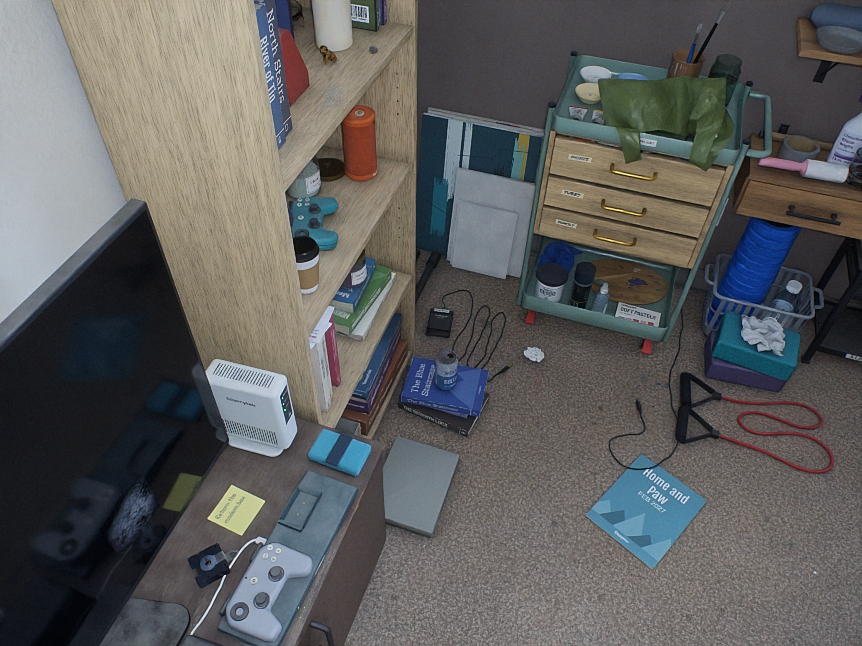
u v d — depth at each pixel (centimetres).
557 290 220.9
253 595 112.3
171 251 118.9
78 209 106.4
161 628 112.1
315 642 126.8
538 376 217.5
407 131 157.3
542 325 232.5
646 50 195.5
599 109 184.1
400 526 181.0
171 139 100.1
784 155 189.9
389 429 202.8
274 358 132.0
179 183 106.1
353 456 133.8
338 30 127.9
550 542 179.9
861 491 192.0
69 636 95.9
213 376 124.6
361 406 187.4
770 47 184.5
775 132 199.8
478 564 175.5
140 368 96.1
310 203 146.4
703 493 190.6
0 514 77.5
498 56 211.0
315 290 133.7
